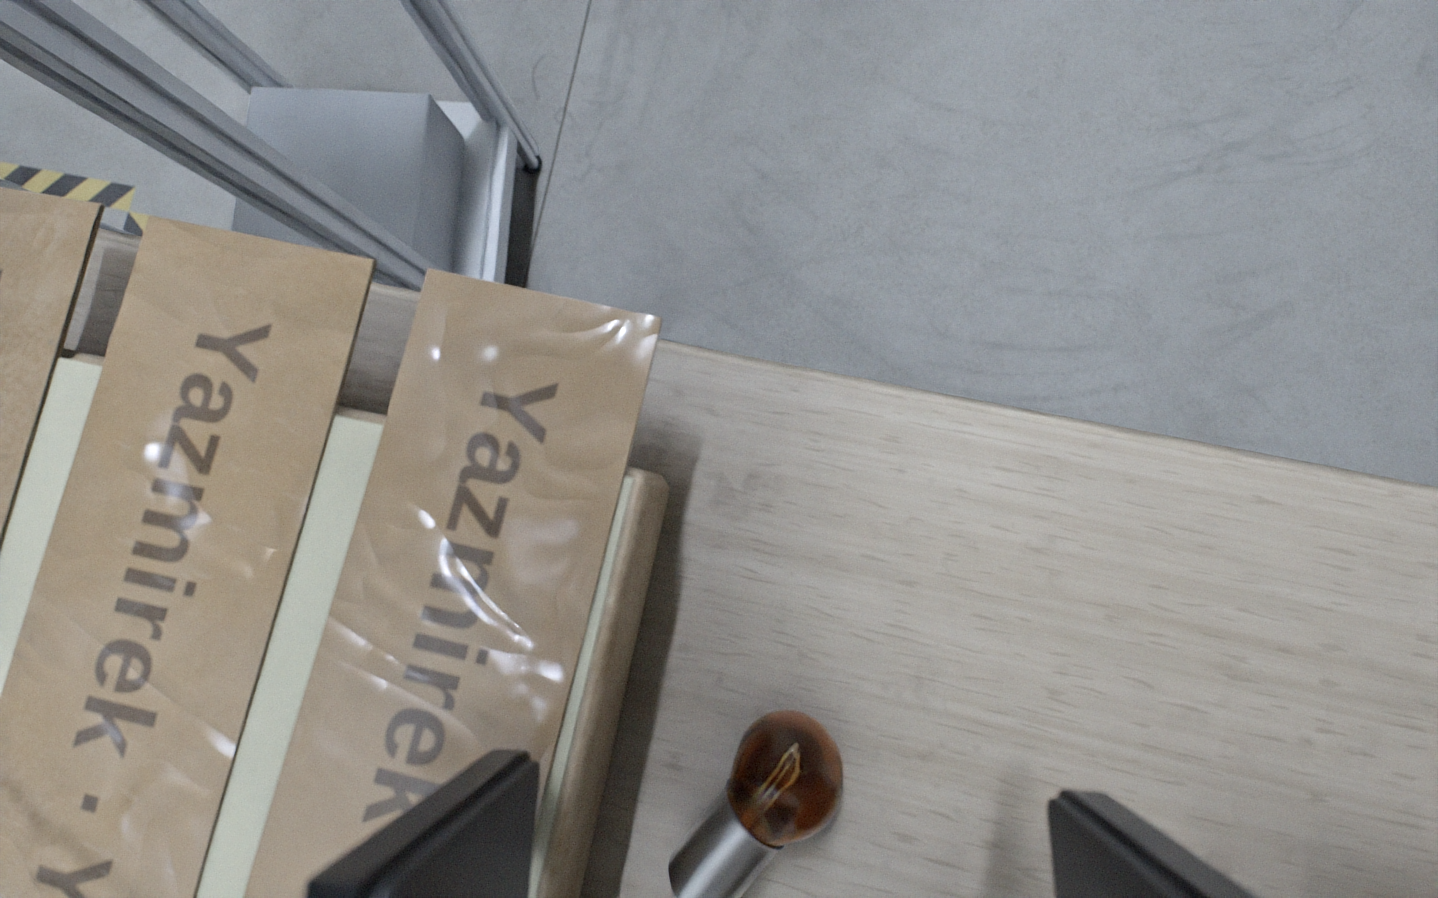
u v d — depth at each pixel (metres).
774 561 0.138
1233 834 0.126
